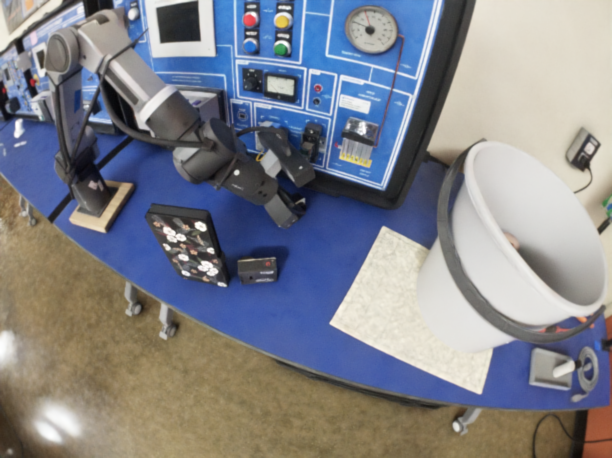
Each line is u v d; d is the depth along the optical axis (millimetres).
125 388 851
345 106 423
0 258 1083
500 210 400
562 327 381
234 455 756
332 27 325
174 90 266
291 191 569
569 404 263
